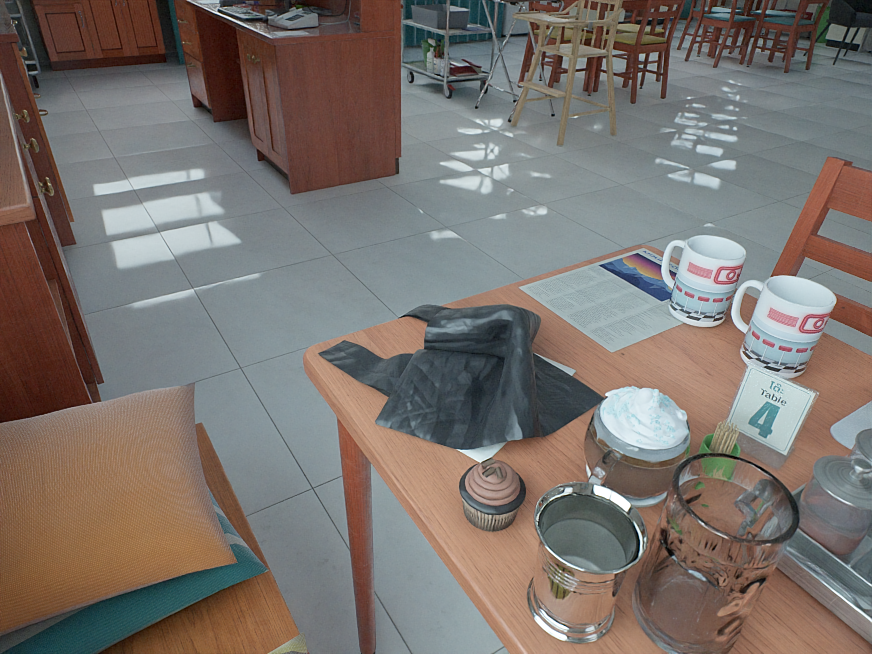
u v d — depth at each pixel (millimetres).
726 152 4097
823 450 717
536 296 989
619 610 544
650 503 638
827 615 545
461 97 5134
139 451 841
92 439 846
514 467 682
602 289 1014
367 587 1109
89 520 750
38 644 744
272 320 2272
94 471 801
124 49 5662
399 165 3707
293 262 2650
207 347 2122
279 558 1440
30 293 1070
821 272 2710
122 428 871
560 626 519
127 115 4424
